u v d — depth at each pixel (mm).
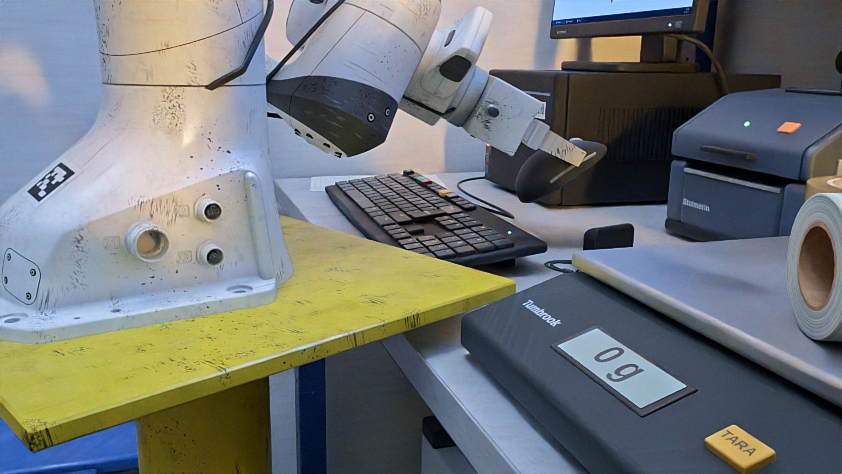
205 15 469
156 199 462
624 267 469
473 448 418
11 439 950
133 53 470
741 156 729
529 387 402
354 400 1368
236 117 496
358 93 614
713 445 307
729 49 1366
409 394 1401
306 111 617
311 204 1009
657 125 1014
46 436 330
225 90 487
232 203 491
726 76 1032
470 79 743
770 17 1269
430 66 716
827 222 338
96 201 448
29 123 1101
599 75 972
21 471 882
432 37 729
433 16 649
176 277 480
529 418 419
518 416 421
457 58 691
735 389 343
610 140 998
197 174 477
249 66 500
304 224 726
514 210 991
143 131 472
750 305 400
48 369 387
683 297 412
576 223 918
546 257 759
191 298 473
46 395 358
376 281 546
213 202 472
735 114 800
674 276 451
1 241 458
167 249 454
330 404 1355
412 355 520
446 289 530
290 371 1317
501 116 725
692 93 1022
